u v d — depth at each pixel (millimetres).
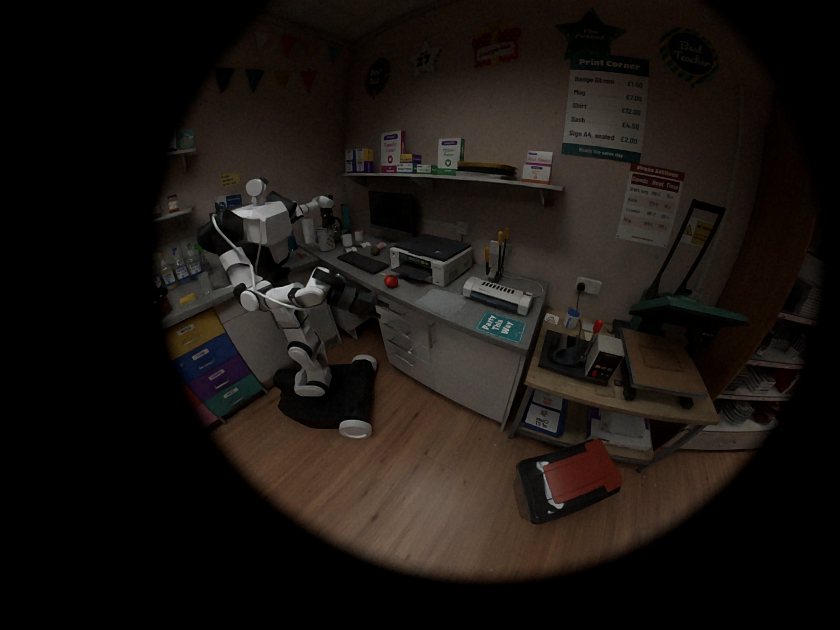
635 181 894
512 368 831
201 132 543
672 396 631
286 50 806
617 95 795
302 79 1076
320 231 1309
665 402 611
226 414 563
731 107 543
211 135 619
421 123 1286
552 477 533
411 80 1207
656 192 863
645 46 637
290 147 1222
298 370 925
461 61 1039
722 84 523
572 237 1119
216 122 619
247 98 756
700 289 873
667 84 668
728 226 726
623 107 804
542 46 844
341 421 849
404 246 1165
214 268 820
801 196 315
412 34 1081
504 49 908
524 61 912
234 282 407
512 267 1335
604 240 1049
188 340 429
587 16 678
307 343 802
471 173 997
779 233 447
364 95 1418
